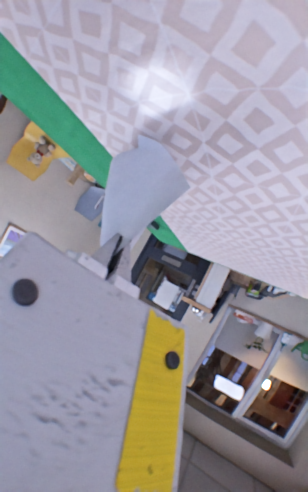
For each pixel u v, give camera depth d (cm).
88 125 13.2
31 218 159.4
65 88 9.4
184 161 12.6
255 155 8.5
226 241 24.0
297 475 57.9
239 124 7.2
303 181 7.8
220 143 9.1
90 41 5.5
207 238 27.2
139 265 224.8
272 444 87.1
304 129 5.3
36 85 9.8
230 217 17.1
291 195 9.4
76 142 17.4
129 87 7.9
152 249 225.8
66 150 20.8
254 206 13.0
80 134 15.4
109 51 5.9
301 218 10.6
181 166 13.5
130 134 12.3
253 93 5.3
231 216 16.8
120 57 6.1
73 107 11.4
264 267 25.2
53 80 8.8
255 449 82.7
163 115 9.1
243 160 9.4
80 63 7.0
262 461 74.8
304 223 10.8
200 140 9.8
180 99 7.5
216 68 5.1
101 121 12.1
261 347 132.5
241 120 6.9
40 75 8.6
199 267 188.6
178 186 8.3
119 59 6.2
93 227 232.9
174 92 7.2
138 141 12.7
